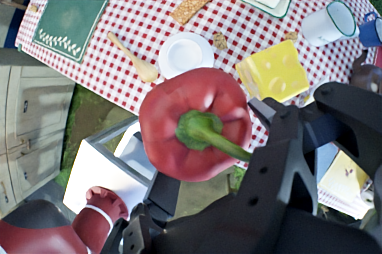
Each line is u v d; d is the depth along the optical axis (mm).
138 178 539
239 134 101
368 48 281
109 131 674
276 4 281
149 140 96
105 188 536
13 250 108
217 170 103
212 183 1238
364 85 247
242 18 318
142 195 531
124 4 329
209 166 101
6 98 513
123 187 532
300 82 241
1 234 108
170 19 333
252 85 284
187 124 98
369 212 1230
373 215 1217
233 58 342
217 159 103
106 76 374
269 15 309
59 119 1056
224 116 100
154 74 350
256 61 243
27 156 796
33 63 649
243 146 101
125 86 376
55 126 1035
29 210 190
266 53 237
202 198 1279
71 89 1058
